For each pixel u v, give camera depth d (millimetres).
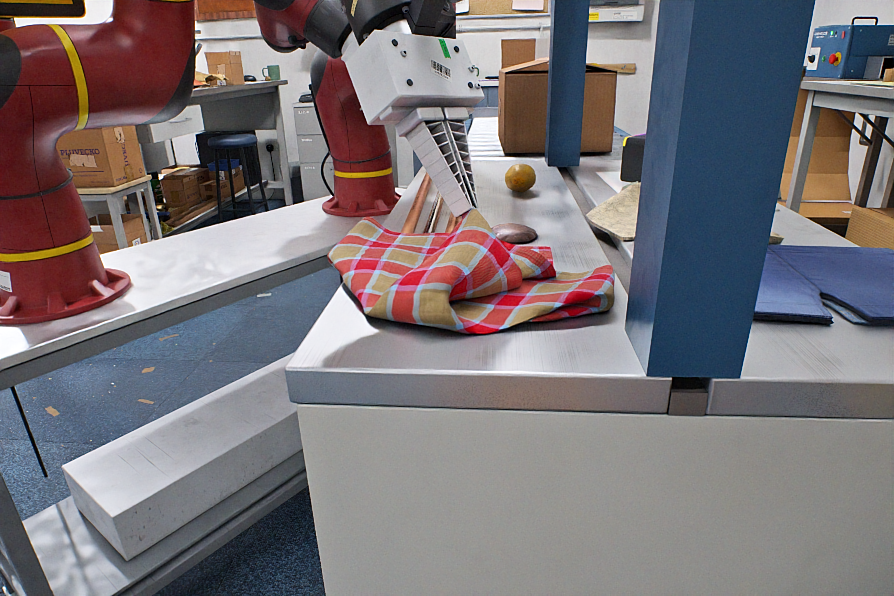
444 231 690
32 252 781
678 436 385
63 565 947
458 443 403
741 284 339
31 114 689
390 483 423
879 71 2104
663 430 384
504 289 482
